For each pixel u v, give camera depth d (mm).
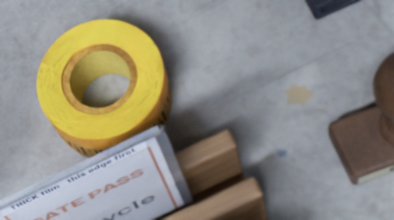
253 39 400
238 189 336
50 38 430
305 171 373
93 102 412
